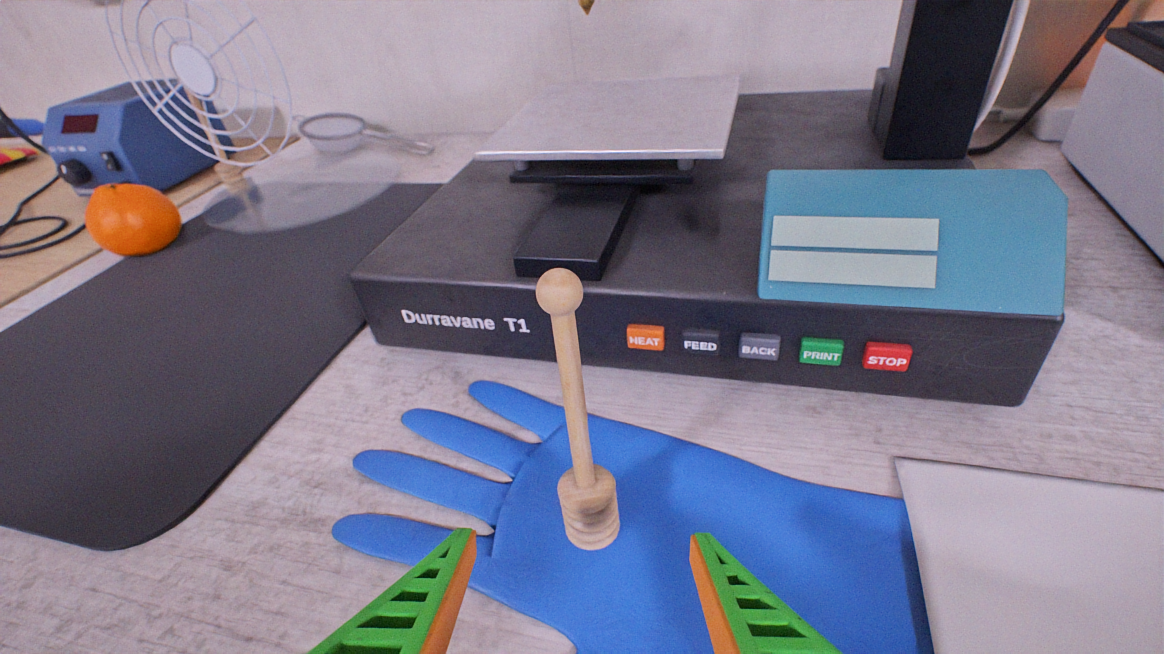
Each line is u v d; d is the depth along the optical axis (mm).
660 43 520
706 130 290
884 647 170
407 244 299
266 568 219
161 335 355
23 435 293
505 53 562
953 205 211
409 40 580
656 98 342
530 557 207
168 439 278
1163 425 224
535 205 319
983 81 278
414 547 214
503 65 570
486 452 248
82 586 222
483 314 272
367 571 213
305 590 210
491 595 198
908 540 195
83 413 302
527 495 229
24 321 389
